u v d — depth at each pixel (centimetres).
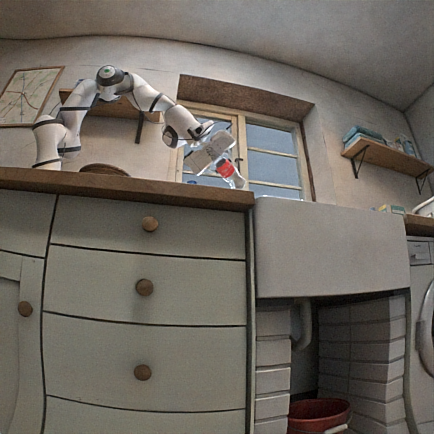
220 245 68.3
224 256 67.5
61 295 54.2
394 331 71.7
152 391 51.6
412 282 82.9
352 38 162.0
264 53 189.4
